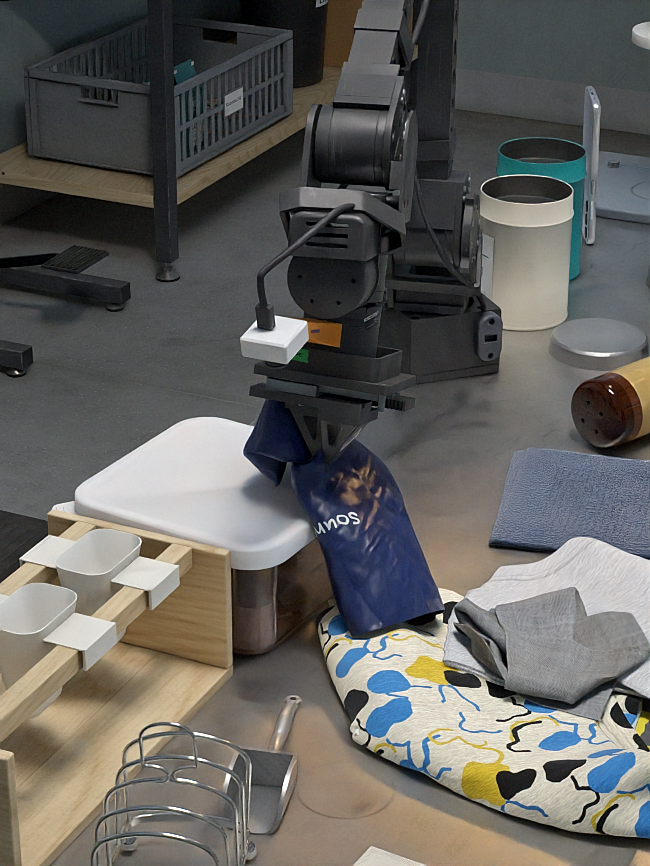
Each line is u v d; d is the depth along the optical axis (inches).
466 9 231.84
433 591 61.41
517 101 233.50
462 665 58.69
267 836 53.55
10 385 166.49
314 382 59.93
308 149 59.00
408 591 60.63
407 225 76.55
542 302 84.00
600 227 95.74
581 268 90.92
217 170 191.82
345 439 60.46
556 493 70.50
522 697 58.01
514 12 229.56
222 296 184.20
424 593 60.95
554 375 80.37
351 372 59.66
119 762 55.92
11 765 49.64
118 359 171.34
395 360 60.90
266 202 207.29
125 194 185.87
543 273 83.46
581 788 53.43
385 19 62.13
